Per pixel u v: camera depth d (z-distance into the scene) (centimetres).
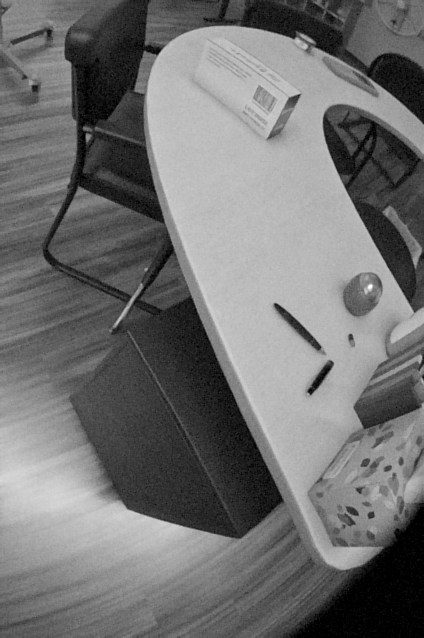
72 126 174.2
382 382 25.9
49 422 96.7
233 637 42.3
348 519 16.7
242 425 39.9
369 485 15.2
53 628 56.8
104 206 143.9
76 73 67.6
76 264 128.4
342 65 87.6
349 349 33.2
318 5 310.8
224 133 58.8
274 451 27.8
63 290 122.5
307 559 53.6
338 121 196.1
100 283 121.3
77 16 265.5
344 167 99.8
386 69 141.7
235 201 48.9
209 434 39.9
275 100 52.3
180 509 45.6
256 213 47.5
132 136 72.2
